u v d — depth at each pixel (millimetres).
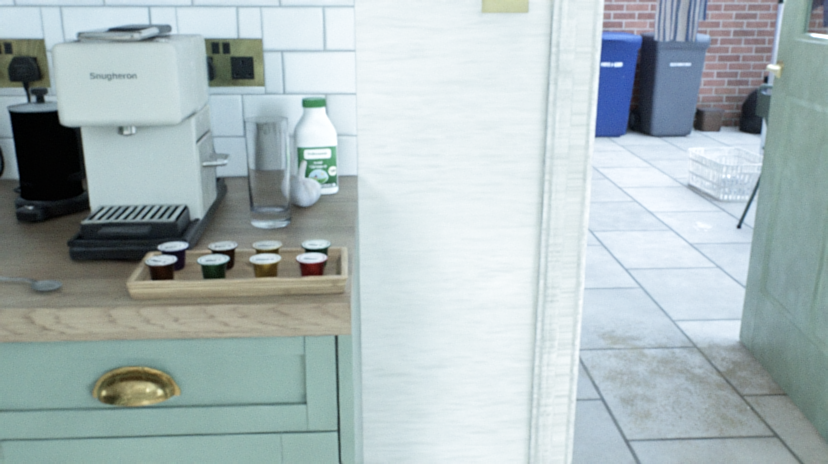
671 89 6790
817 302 2354
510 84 1466
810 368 2374
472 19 1428
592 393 2552
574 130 1486
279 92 1440
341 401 968
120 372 938
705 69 7313
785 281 2578
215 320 888
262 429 974
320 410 970
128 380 927
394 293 1576
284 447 983
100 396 930
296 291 910
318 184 1285
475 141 1494
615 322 3095
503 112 1481
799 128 2490
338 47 1421
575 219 1540
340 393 965
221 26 1400
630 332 3006
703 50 6686
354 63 1432
